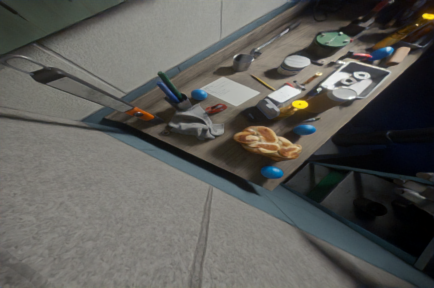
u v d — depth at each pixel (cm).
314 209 59.2
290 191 94.5
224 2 31.9
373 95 45.8
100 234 8.6
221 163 39.7
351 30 53.4
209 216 16.3
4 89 20.4
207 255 10.5
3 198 8.2
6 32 14.8
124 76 31.7
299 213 38.8
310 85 47.8
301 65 44.2
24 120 20.4
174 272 8.2
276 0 43.4
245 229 16.9
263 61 51.9
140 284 6.9
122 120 43.2
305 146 40.7
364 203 64.9
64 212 9.0
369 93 41.7
